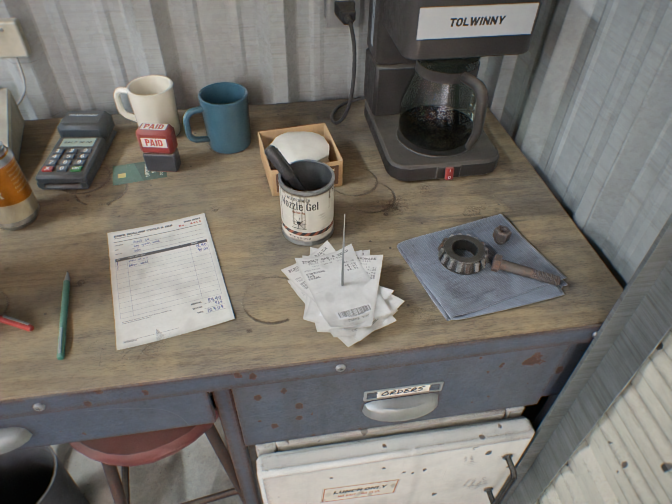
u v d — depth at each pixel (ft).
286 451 2.593
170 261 2.324
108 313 2.116
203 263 2.314
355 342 1.977
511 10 2.198
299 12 3.132
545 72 2.806
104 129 2.882
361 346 2.016
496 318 2.123
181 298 2.171
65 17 2.949
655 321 1.897
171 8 3.004
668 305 1.826
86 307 2.137
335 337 2.045
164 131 2.637
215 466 4.137
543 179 3.074
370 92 3.015
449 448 2.611
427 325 2.093
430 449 2.600
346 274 2.140
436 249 2.375
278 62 3.235
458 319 2.094
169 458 4.179
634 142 2.225
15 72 3.043
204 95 2.868
